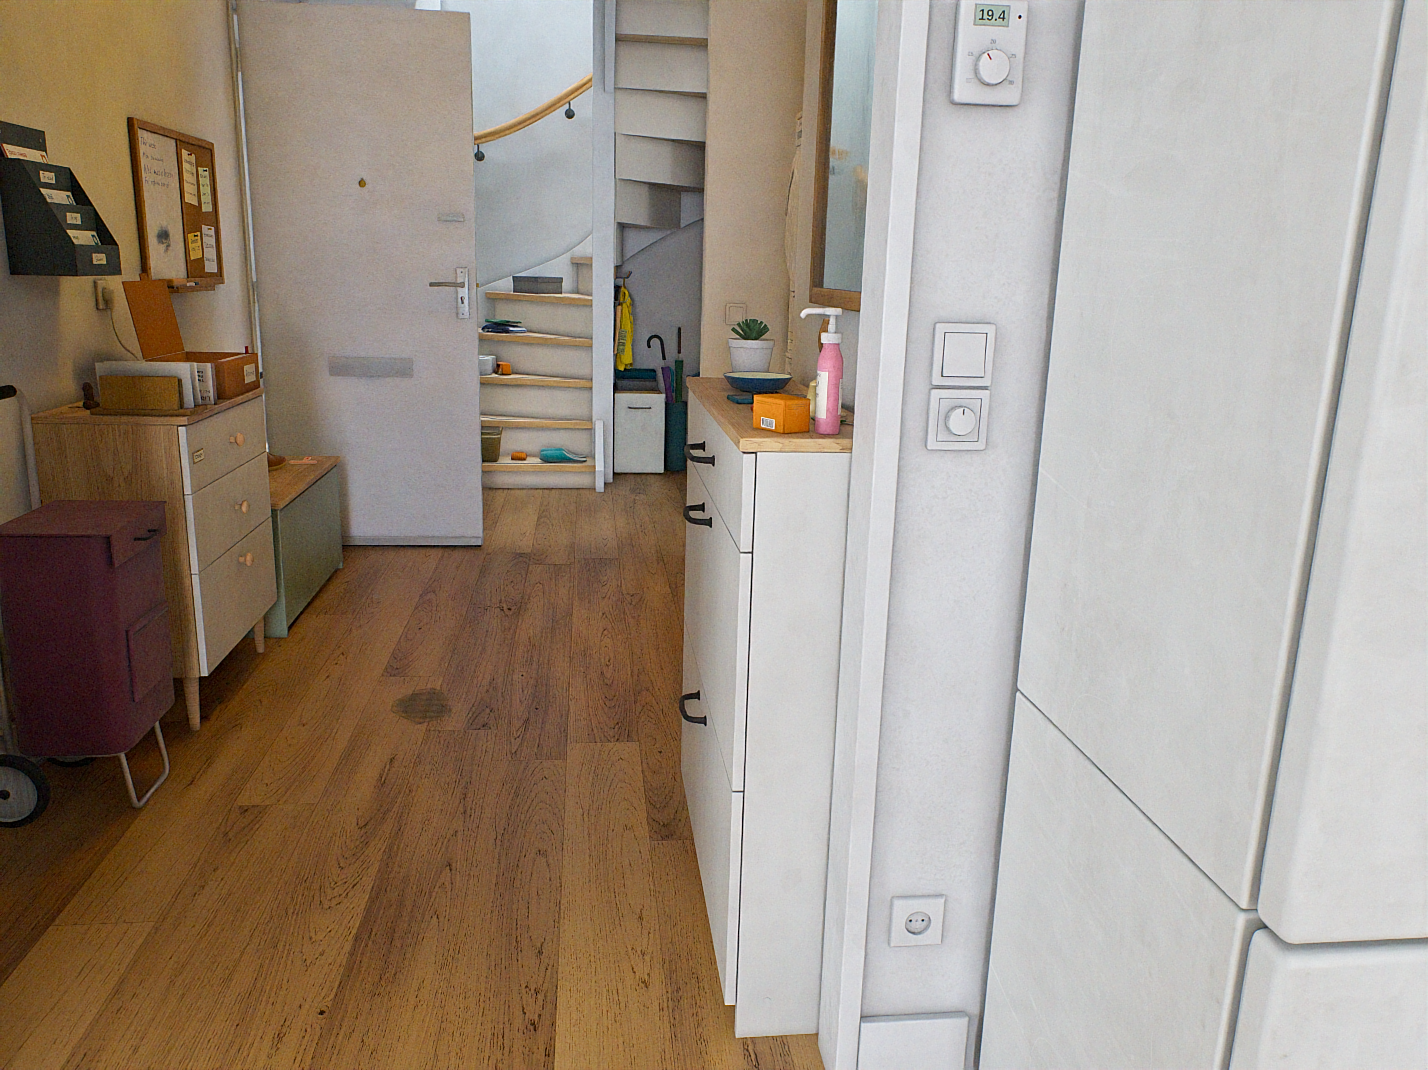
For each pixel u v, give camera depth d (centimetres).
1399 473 84.8
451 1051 177.9
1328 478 89.1
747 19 424.3
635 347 726.7
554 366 646.6
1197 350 107.9
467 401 472.5
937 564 151.5
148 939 204.4
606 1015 187.4
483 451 614.4
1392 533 86.0
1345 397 86.9
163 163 355.5
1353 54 85.9
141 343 301.8
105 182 315.3
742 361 231.6
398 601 409.2
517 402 644.6
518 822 250.9
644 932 211.0
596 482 612.7
